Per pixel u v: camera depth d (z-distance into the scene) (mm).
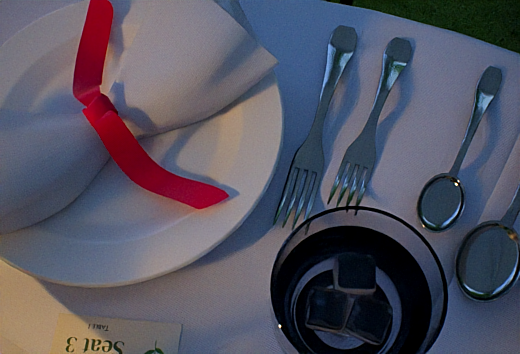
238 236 402
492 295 372
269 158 402
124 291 389
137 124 407
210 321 378
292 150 428
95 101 400
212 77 401
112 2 468
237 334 374
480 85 441
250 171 401
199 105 407
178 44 411
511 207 386
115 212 405
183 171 417
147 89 404
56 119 411
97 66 450
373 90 446
